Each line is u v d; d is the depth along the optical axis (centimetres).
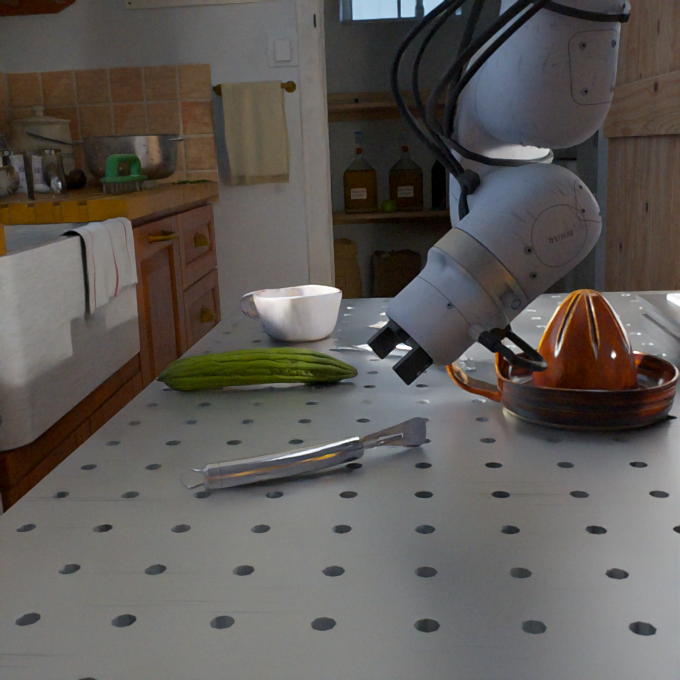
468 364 88.2
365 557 47.4
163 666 38.0
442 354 56.8
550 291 378.8
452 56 424.1
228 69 238.2
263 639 39.8
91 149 206.6
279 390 81.6
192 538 50.7
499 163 61.8
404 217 439.7
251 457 58.5
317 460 59.4
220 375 81.2
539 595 42.6
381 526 51.2
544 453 62.0
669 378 71.0
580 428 66.1
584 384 68.0
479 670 36.8
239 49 236.8
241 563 47.3
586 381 67.9
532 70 53.6
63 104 242.3
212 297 242.9
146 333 172.7
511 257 56.1
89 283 130.6
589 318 68.5
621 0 53.7
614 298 121.2
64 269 123.6
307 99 238.1
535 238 56.0
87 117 242.7
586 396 64.9
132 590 44.9
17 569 47.8
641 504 52.7
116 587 45.3
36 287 113.5
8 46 240.2
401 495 55.6
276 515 53.4
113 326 145.8
